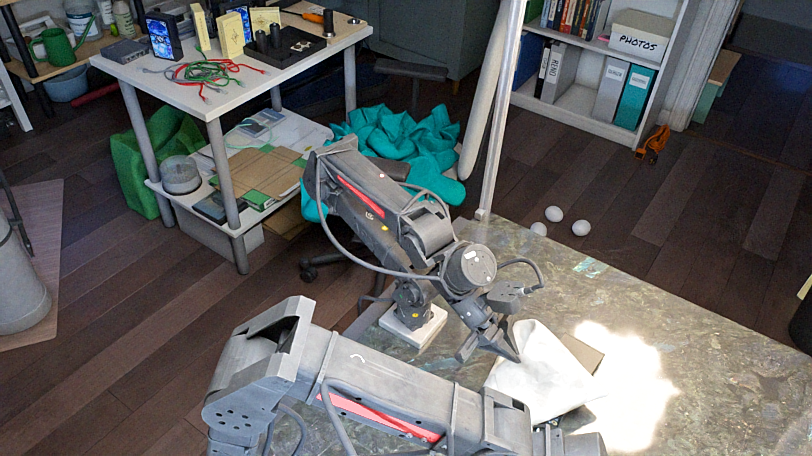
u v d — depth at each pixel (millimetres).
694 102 2845
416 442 551
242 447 586
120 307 2000
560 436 595
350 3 3152
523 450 550
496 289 881
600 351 1020
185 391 1775
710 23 2594
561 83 2911
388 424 536
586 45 2669
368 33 2059
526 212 2443
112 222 2308
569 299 1141
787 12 5546
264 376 471
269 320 530
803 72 3469
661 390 998
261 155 2251
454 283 872
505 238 1262
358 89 3077
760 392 1002
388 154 1767
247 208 2062
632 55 2604
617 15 2798
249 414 512
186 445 1649
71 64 2792
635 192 2569
